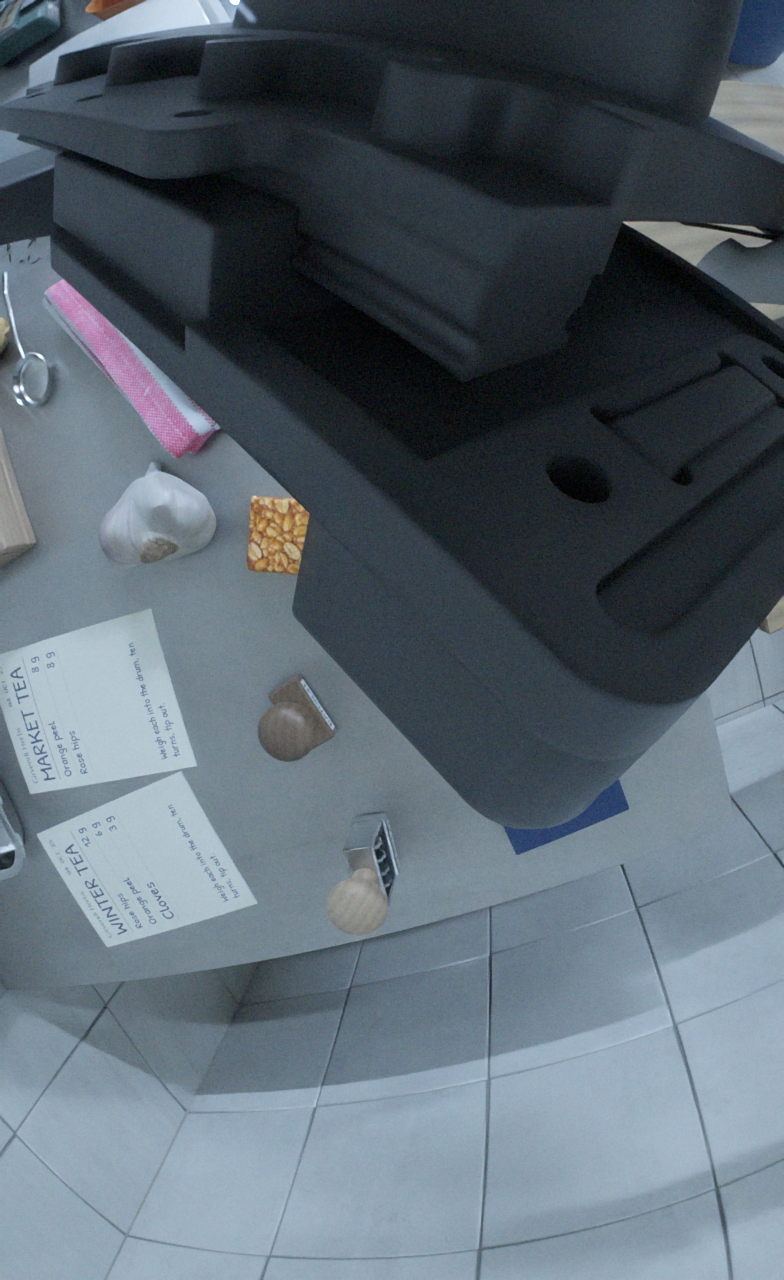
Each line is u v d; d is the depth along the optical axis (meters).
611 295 0.051
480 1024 0.754
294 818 0.456
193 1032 0.824
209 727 0.449
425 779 0.441
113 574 0.437
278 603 0.429
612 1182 0.437
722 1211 0.340
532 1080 0.624
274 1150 0.618
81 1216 0.437
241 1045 0.854
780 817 0.900
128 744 0.458
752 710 1.295
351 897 0.362
